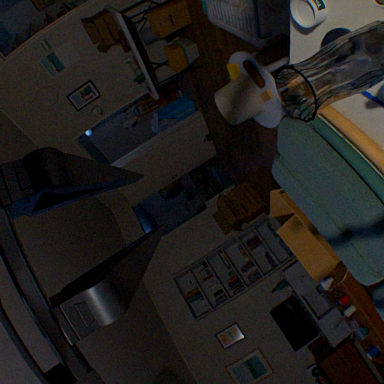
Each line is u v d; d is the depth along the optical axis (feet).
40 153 0.335
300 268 11.177
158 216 33.685
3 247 0.283
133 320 9.670
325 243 2.783
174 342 12.069
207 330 12.074
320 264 3.731
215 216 14.834
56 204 0.450
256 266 12.084
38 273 5.939
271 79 3.369
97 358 5.894
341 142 1.527
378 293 1.762
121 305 0.349
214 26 6.743
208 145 16.081
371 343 5.054
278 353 10.638
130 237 15.706
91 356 5.727
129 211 16.619
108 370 5.922
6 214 0.307
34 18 10.525
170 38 9.900
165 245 14.895
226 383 10.505
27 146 9.264
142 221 24.760
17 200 0.313
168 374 8.944
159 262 14.487
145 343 9.194
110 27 7.443
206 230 14.711
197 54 9.192
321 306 11.058
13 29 10.263
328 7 0.986
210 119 13.566
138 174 0.529
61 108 9.798
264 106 4.050
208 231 14.653
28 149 9.235
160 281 13.935
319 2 0.966
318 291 11.174
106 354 6.406
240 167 13.727
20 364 3.494
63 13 8.988
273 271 11.906
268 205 12.855
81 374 0.290
